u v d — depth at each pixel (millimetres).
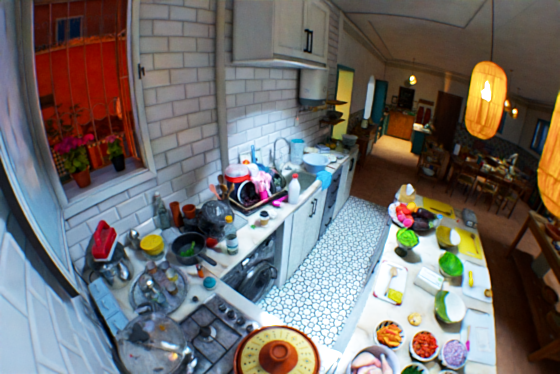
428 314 738
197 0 966
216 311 816
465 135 5757
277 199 1646
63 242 494
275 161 2131
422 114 6515
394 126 7075
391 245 1199
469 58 2789
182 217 1312
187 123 1273
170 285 866
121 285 834
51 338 190
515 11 638
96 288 657
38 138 541
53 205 600
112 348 499
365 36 3670
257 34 1089
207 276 926
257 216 1465
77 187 887
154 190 1204
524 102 3673
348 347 669
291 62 1237
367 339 690
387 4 1796
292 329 662
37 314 195
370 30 3137
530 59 1211
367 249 2395
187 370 481
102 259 778
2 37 181
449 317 670
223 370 578
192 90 1216
